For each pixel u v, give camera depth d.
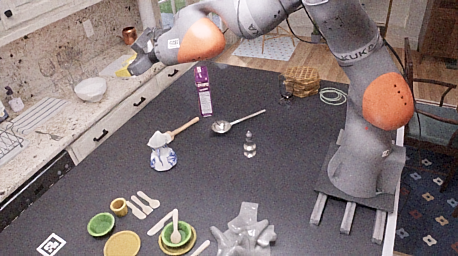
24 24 1.419
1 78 1.635
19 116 1.649
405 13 3.766
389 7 3.750
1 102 1.663
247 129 1.481
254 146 1.307
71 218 1.127
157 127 1.552
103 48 2.299
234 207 1.121
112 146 1.460
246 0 0.738
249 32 0.783
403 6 3.733
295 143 1.372
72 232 1.075
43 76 1.883
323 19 0.673
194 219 1.091
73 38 2.030
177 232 1.015
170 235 1.027
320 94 1.669
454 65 3.500
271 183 1.198
